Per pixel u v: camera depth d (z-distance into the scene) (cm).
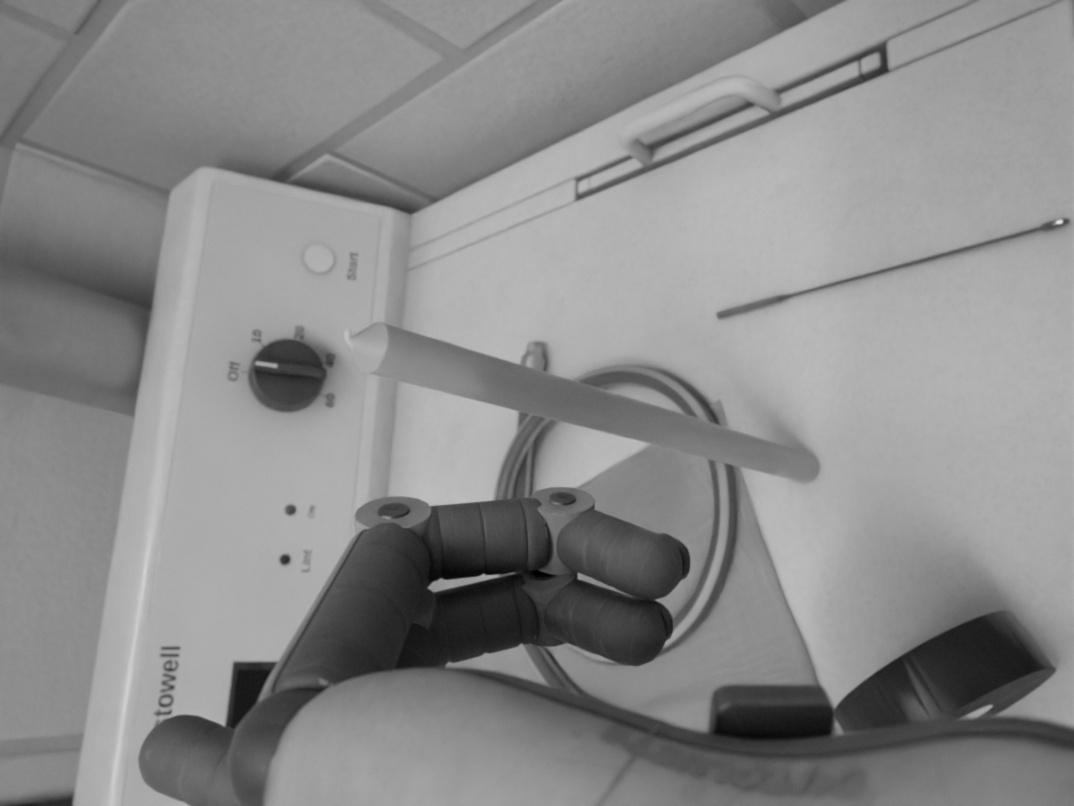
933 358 40.9
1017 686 31.6
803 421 45.2
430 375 26.4
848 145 46.5
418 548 16.4
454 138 71.4
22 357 66.6
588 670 52.5
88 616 76.1
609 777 8.7
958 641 30.9
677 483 50.3
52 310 67.6
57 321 67.7
